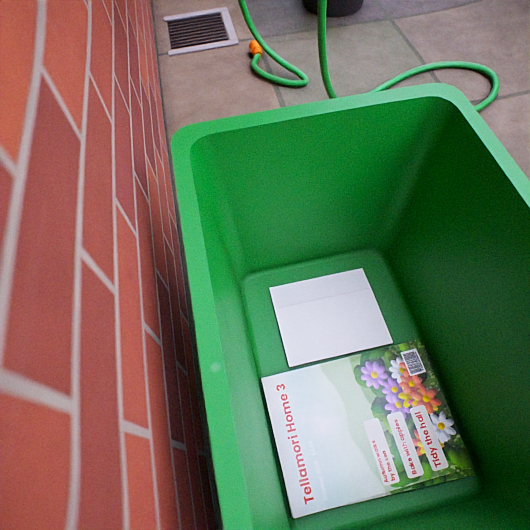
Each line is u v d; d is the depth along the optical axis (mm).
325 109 501
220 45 1168
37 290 205
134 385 334
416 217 641
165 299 549
